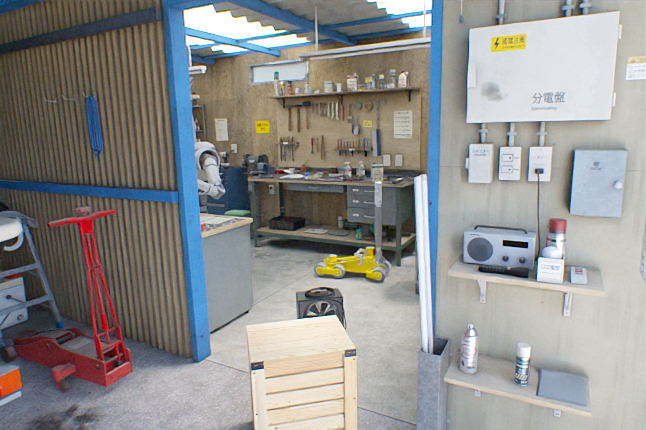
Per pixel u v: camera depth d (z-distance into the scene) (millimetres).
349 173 4854
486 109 1514
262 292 3784
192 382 2440
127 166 2658
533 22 1398
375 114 4854
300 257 4797
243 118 5806
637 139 1403
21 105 3130
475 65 1481
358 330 3026
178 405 2235
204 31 4235
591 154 1425
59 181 3046
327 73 5097
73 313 3267
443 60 1653
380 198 3937
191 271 2541
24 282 3543
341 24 4047
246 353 2748
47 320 3292
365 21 3931
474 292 1753
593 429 1623
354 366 1793
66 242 3131
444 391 1823
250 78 5630
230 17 3779
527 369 1542
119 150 2671
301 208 5610
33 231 3333
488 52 1478
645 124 1385
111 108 2658
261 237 5707
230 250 3112
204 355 2686
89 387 2409
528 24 1406
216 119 6033
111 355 2514
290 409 1779
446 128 1692
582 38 1341
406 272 4213
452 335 1830
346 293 3714
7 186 3316
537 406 1710
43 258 3347
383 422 2069
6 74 3144
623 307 1506
